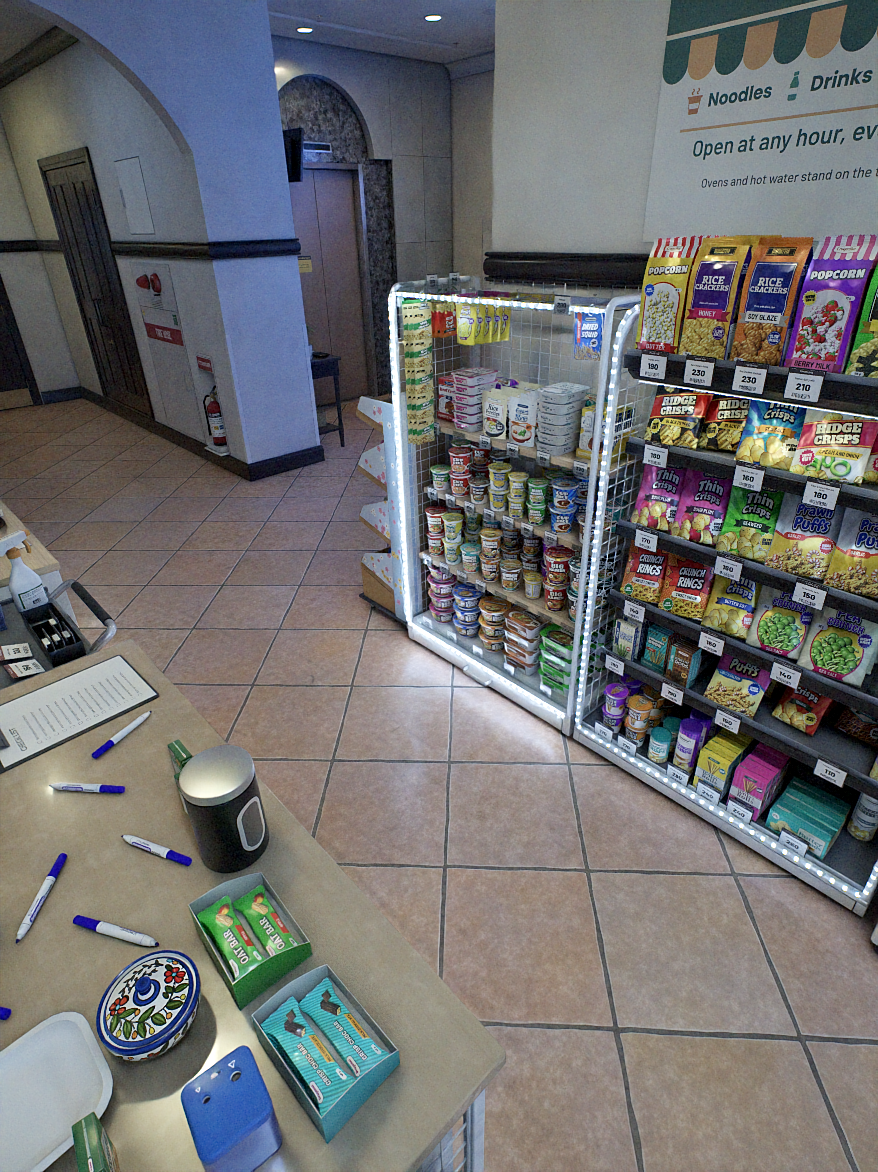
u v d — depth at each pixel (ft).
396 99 21.058
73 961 2.979
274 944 2.968
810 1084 4.982
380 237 22.737
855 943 5.915
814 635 5.958
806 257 4.691
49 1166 2.339
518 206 8.162
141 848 3.487
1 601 6.136
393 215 22.533
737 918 6.142
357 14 16.412
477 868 6.682
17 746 4.207
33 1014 2.785
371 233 22.444
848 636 5.786
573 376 8.431
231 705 9.050
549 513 8.197
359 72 19.941
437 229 23.874
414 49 19.867
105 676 4.839
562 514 7.600
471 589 9.498
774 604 6.197
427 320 7.883
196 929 3.069
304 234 21.158
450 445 9.643
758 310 4.999
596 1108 4.874
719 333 5.278
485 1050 2.614
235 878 3.327
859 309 4.560
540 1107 4.887
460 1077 2.535
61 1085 2.546
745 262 5.068
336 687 9.340
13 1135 2.413
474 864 6.717
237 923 2.978
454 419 8.421
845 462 5.243
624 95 6.779
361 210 21.845
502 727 8.513
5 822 3.688
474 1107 2.696
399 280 23.499
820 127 5.661
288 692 9.269
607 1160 4.611
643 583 7.045
